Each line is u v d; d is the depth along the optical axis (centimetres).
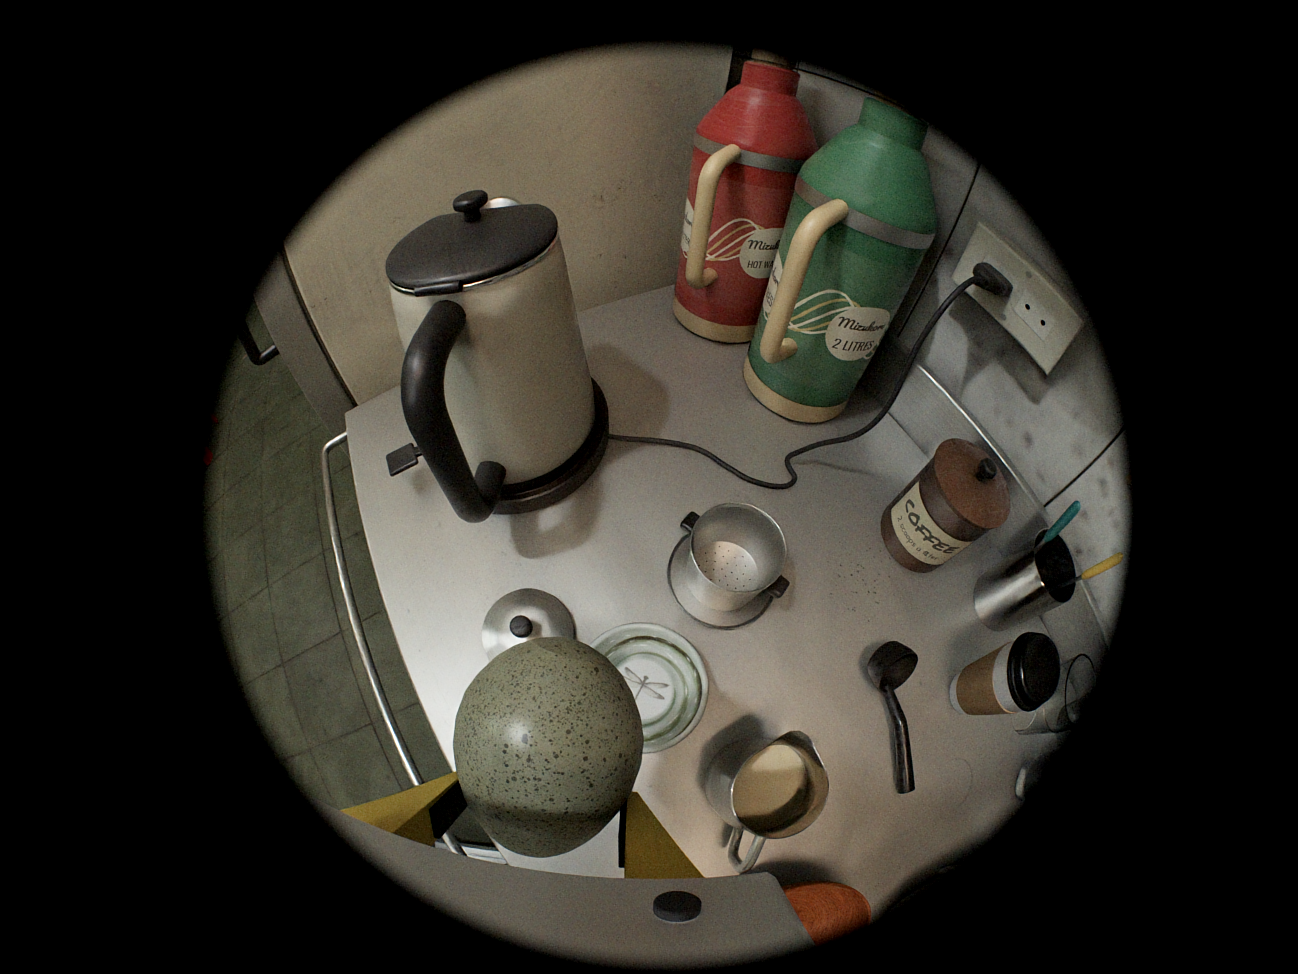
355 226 30.1
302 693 95.6
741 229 37.5
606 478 40.7
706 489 41.0
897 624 36.0
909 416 46.0
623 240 52.1
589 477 40.6
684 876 7.4
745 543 36.9
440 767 94.5
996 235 24.5
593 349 48.8
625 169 42.8
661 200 49.2
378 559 34.7
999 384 34.7
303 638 104.1
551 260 24.4
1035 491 35.2
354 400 48.0
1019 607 31.1
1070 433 28.8
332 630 107.4
